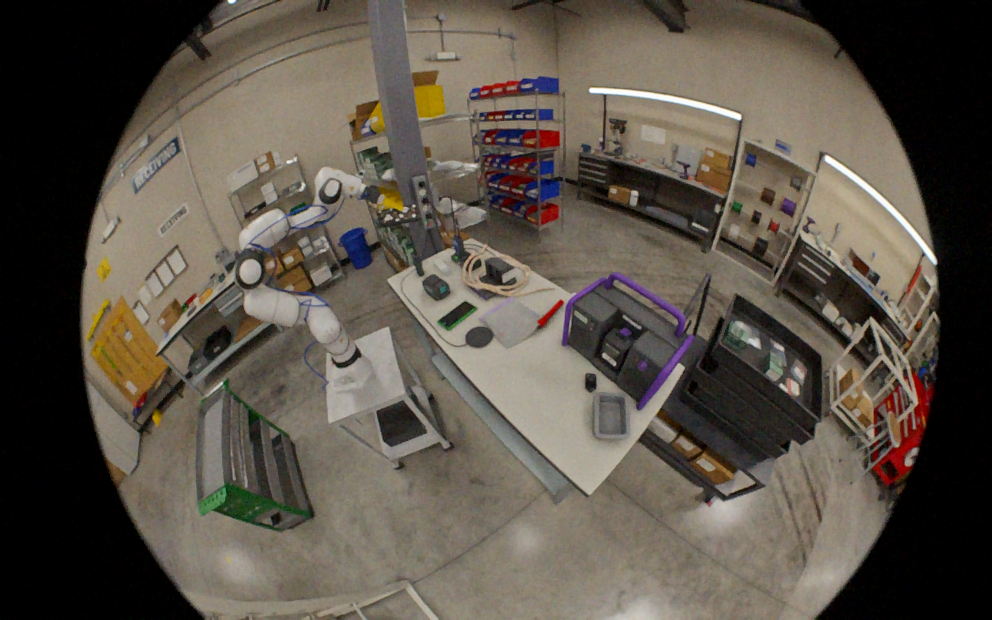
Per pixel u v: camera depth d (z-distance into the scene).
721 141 2.317
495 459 1.416
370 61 1.805
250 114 1.229
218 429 0.736
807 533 0.480
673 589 0.675
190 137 0.735
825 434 0.937
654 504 1.097
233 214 1.713
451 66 2.472
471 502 1.227
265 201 1.833
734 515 0.882
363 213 3.037
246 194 1.737
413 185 1.166
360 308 2.500
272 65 1.017
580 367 0.805
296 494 1.017
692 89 2.121
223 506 0.494
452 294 1.105
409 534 1.068
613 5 1.784
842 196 1.091
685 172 2.568
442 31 1.983
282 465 1.207
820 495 0.620
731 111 1.883
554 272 2.693
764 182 2.115
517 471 1.355
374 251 3.404
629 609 0.656
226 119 1.017
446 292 1.080
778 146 1.475
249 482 0.689
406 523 1.116
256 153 1.575
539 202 2.692
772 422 0.632
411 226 1.378
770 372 0.668
